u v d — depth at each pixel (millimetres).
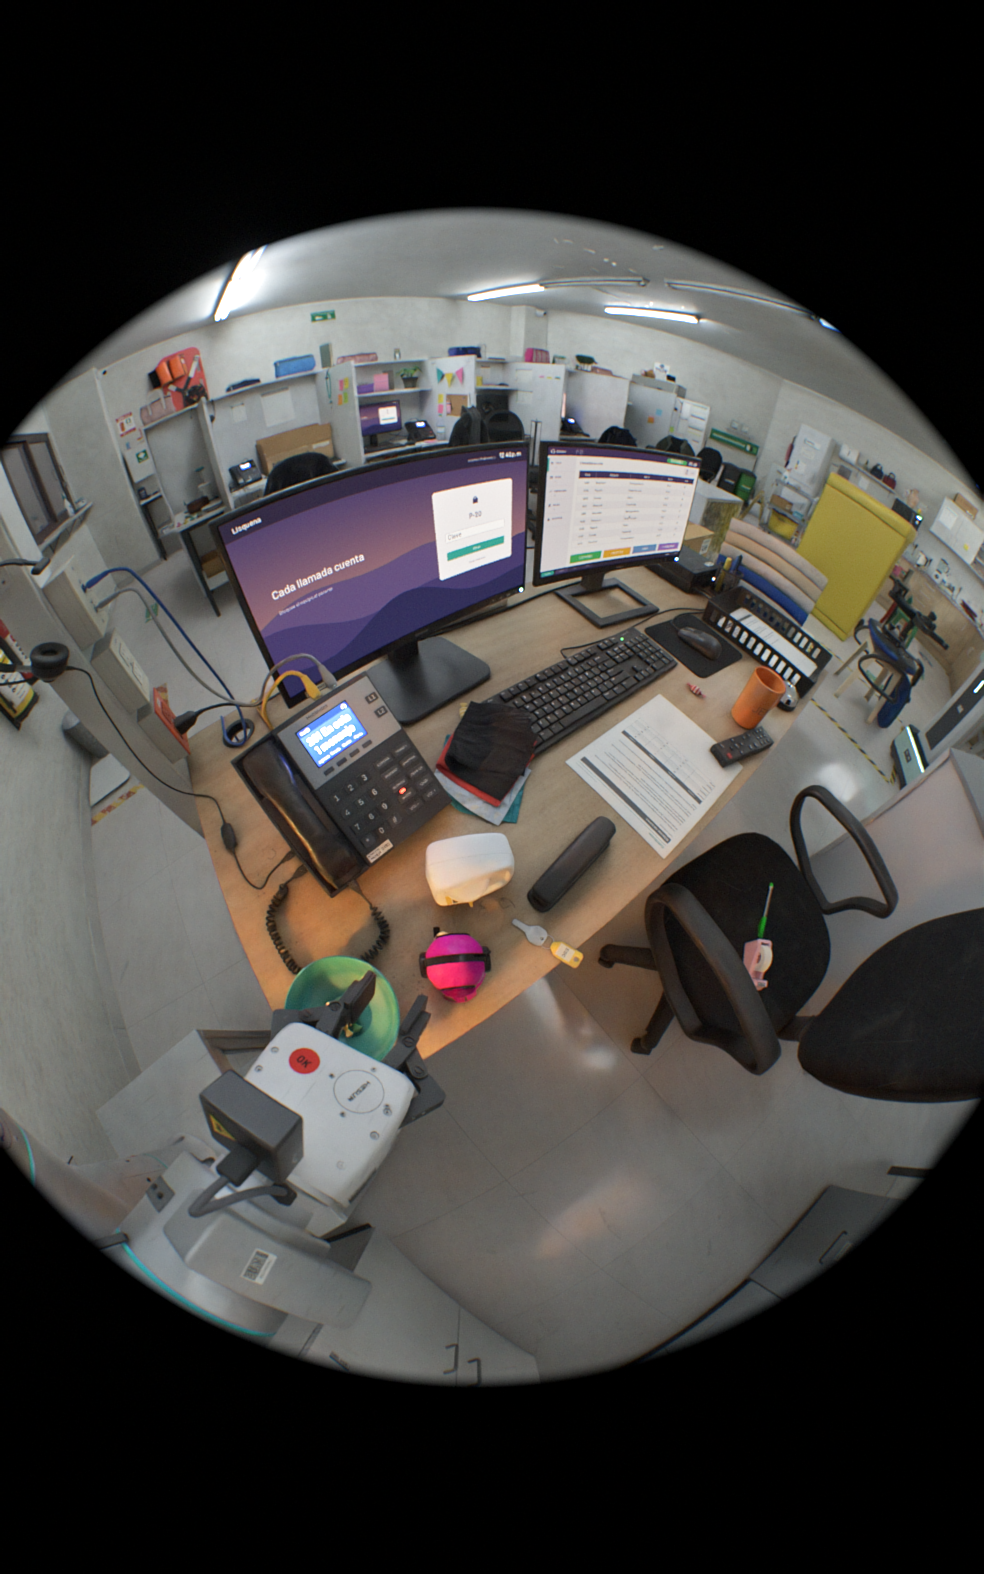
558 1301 504
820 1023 476
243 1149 101
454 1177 789
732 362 2398
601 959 1101
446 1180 783
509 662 739
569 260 926
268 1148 97
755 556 850
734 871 787
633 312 1779
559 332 2752
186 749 559
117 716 423
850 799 1464
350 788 479
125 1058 805
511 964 461
